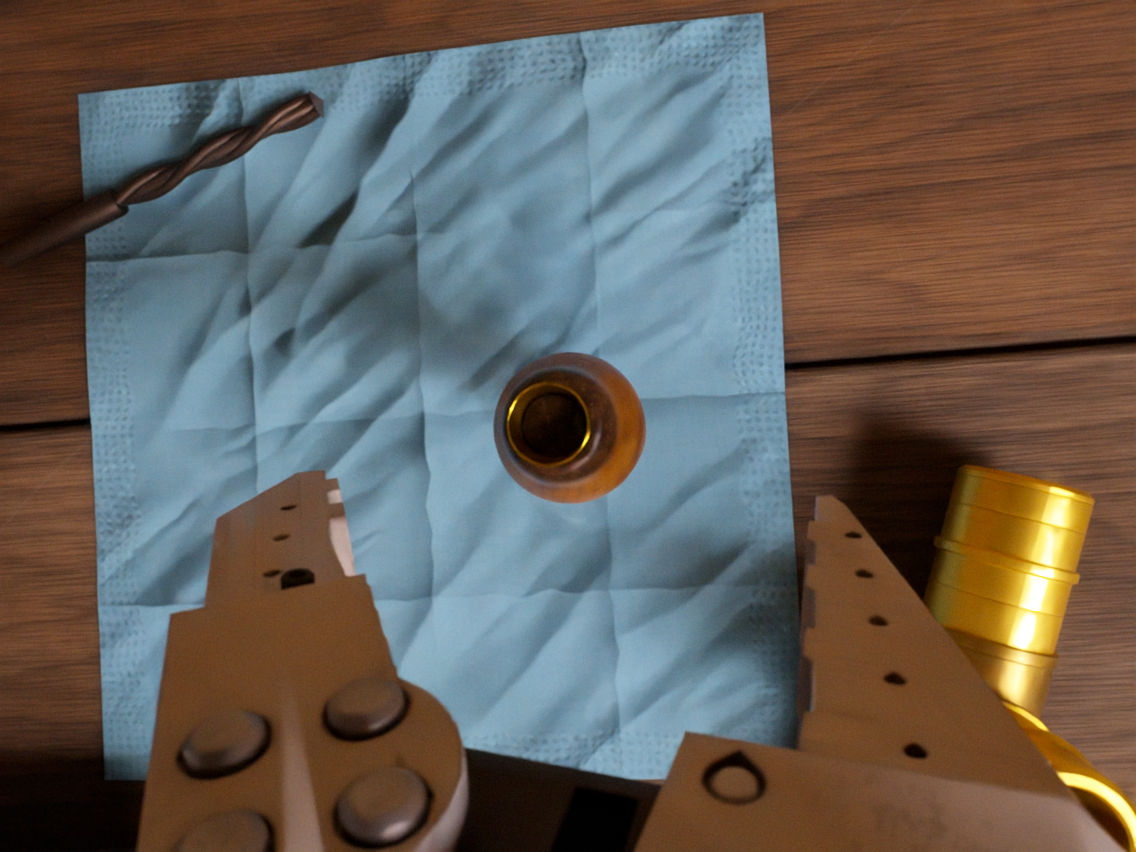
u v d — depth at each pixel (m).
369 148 0.253
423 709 0.067
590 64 0.247
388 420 0.251
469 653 0.249
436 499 0.249
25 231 0.255
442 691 0.249
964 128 0.238
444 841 0.058
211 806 0.059
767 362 0.241
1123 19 0.234
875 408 0.240
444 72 0.251
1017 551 0.201
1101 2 0.235
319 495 0.127
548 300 0.246
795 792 0.063
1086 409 0.234
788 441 0.242
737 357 0.242
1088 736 0.234
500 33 0.250
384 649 0.073
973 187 0.238
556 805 0.068
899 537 0.239
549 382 0.124
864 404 0.240
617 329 0.244
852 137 0.241
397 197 0.251
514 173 0.248
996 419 0.237
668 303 0.243
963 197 0.238
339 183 0.253
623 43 0.246
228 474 0.255
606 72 0.246
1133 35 0.234
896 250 0.239
